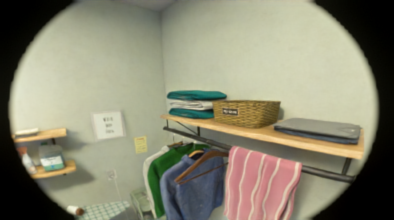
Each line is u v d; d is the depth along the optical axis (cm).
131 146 142.6
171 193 79.7
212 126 70.9
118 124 132.2
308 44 62.8
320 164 65.9
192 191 90.9
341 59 54.6
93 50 113.8
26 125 91.1
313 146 41.5
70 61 105.1
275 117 68.1
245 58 87.7
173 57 139.6
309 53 63.4
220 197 109.3
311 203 68.7
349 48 50.9
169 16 135.1
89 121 118.6
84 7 102.3
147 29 138.8
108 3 113.1
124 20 124.5
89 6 104.5
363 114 51.6
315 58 62.0
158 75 152.1
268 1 70.4
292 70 70.4
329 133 41.2
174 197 82.7
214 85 108.5
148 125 151.3
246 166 61.7
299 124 55.3
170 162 92.7
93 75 116.7
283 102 76.1
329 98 60.8
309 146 42.3
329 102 61.0
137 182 149.4
